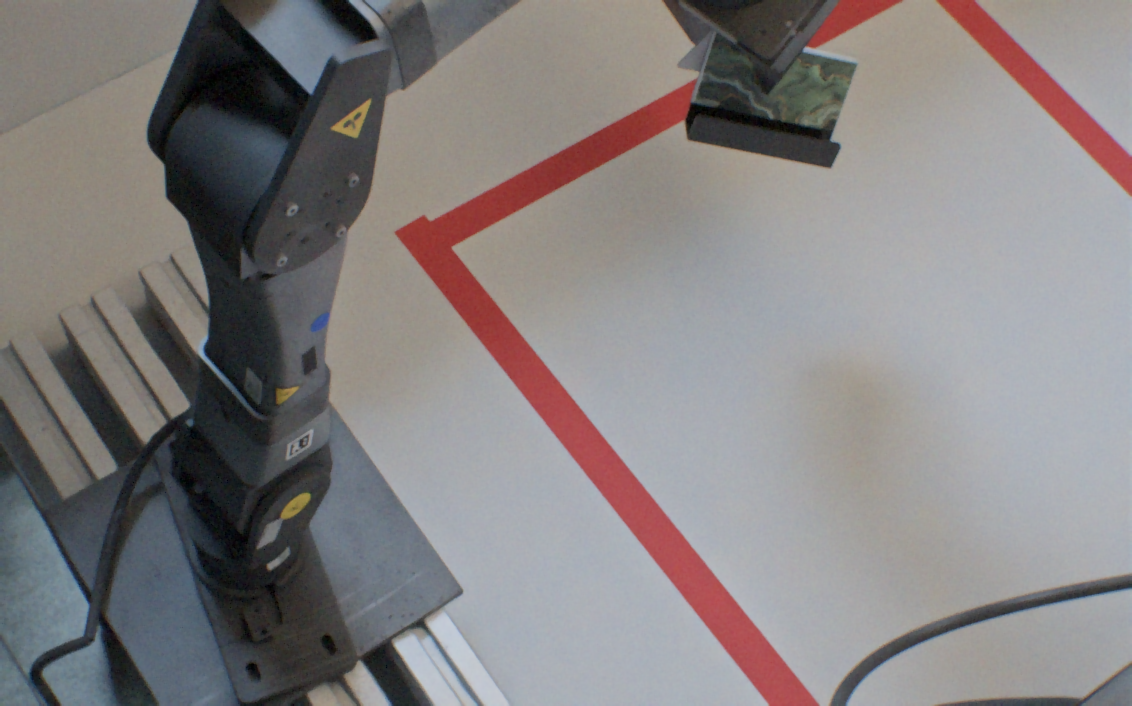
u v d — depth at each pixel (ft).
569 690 3.576
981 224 4.170
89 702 6.462
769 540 3.757
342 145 2.356
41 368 3.705
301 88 2.282
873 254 4.113
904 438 3.890
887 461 3.861
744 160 4.219
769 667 3.622
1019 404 3.947
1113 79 4.398
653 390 3.912
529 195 4.136
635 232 4.105
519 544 3.720
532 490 3.781
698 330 3.990
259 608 3.401
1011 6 4.491
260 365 2.789
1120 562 3.779
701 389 3.920
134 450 3.773
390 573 3.512
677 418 3.882
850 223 4.151
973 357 3.998
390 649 3.506
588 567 3.705
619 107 4.272
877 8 4.462
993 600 3.721
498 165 4.172
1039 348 4.019
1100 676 3.654
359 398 3.861
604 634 3.637
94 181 4.088
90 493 3.557
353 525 3.556
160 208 4.063
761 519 3.779
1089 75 4.400
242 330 2.759
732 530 3.763
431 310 3.976
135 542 3.513
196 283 3.823
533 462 3.812
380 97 2.335
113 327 3.761
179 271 3.854
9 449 3.757
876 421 3.906
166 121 2.437
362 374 3.890
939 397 3.944
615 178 4.174
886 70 4.371
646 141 4.229
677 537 3.747
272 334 2.668
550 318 3.984
